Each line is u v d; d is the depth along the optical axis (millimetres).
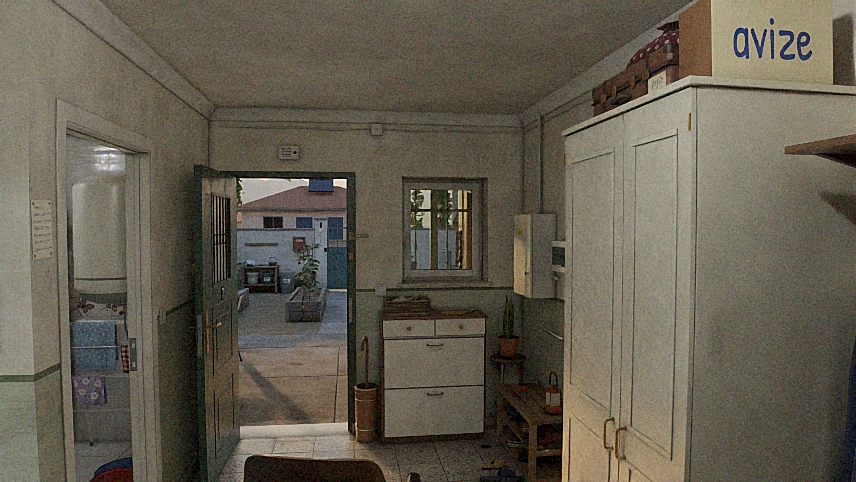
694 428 1422
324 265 14062
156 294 3006
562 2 2183
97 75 2288
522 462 3688
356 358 4396
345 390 5584
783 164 1436
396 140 4389
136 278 2919
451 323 4198
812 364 1466
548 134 3968
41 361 1851
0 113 1765
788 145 1436
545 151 4032
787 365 1455
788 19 1445
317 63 3026
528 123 4369
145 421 2951
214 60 2948
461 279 4686
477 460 3899
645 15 2306
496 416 4566
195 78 3306
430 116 4373
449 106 4142
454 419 4224
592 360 1983
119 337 4148
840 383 1481
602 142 1898
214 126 4198
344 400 5261
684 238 1431
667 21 2332
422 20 2389
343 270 14135
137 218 2911
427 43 2697
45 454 1858
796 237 1447
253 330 8761
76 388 3709
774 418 1455
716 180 1410
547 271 3827
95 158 4087
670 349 1486
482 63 3033
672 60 1632
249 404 5118
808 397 1468
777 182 1435
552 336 3908
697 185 1404
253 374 6161
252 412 4897
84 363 3777
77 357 3773
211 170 3528
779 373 1452
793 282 1450
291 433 4393
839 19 1559
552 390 3499
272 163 4265
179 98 3449
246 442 4208
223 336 3793
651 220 1591
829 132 1453
